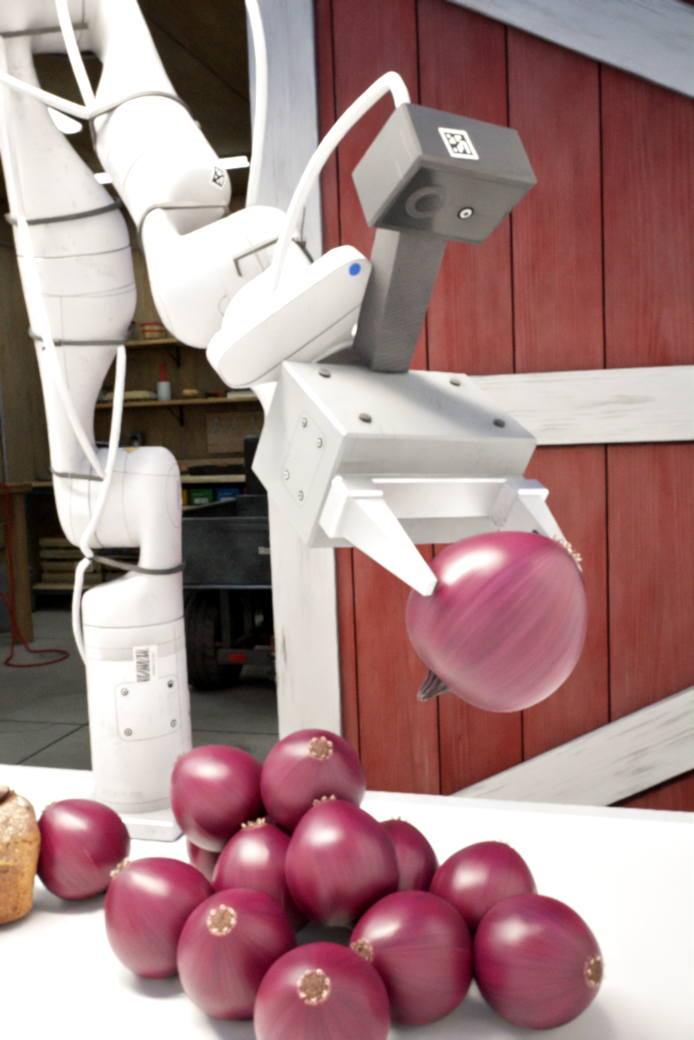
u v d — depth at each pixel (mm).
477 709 2031
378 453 427
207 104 4628
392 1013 563
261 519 3746
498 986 555
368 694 2090
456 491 458
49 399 830
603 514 1925
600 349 1896
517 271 1922
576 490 1934
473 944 583
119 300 804
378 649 2074
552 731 1994
